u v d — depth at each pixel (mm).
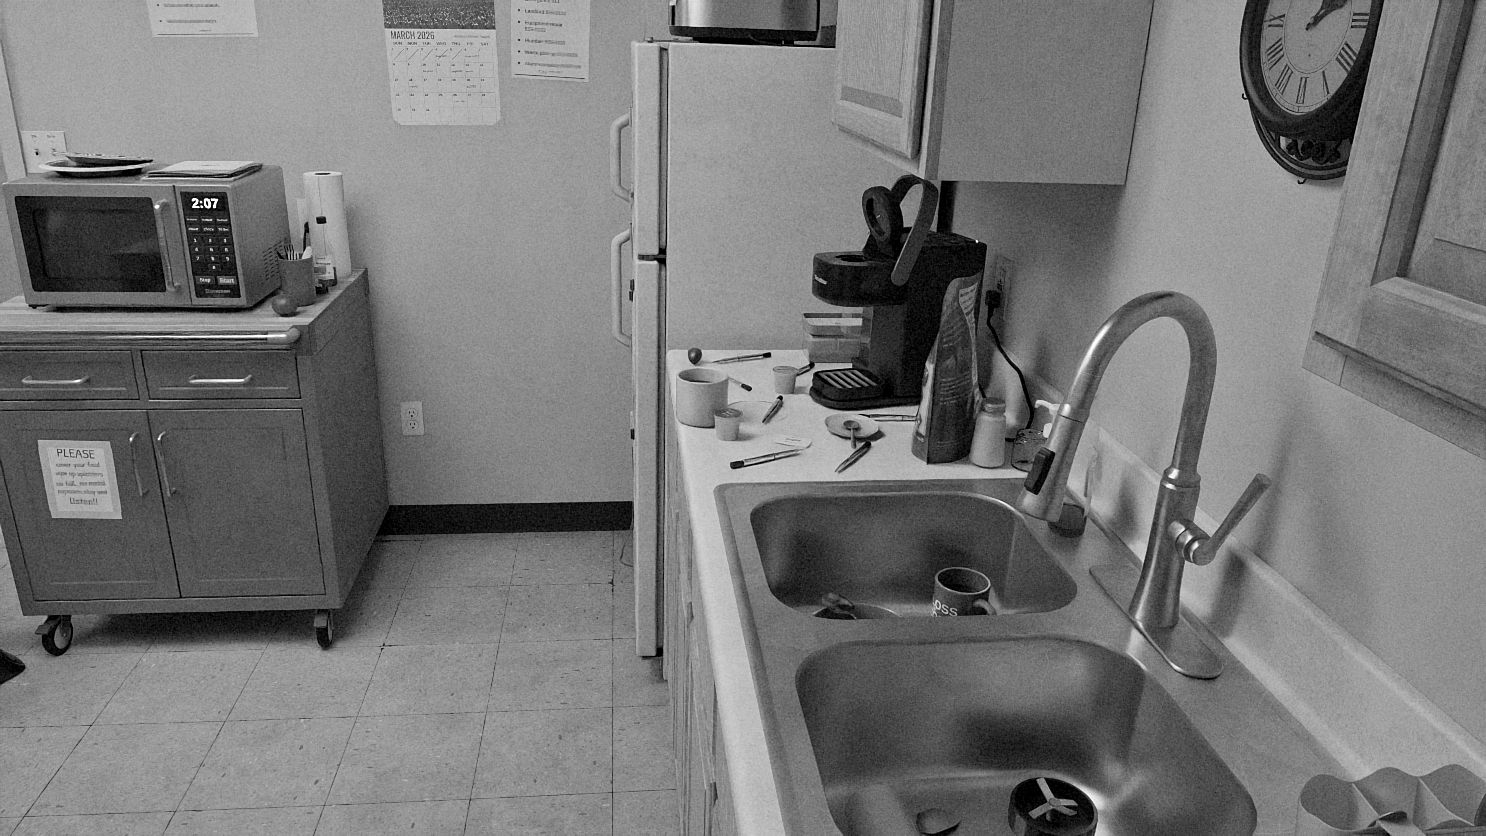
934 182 2212
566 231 3047
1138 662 1151
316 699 2499
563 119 2933
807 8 2100
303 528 2568
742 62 2079
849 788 1219
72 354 2349
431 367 3146
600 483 3349
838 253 1891
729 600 1246
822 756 1202
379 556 3181
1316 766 987
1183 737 1058
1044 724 1237
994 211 2017
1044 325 1785
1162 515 1176
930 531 1587
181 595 2603
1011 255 1932
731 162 2147
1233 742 1019
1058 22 1397
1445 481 910
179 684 2531
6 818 2079
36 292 2379
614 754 2352
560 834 2111
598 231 3058
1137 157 1456
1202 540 1125
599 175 3000
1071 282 1676
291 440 2484
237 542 2563
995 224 2012
